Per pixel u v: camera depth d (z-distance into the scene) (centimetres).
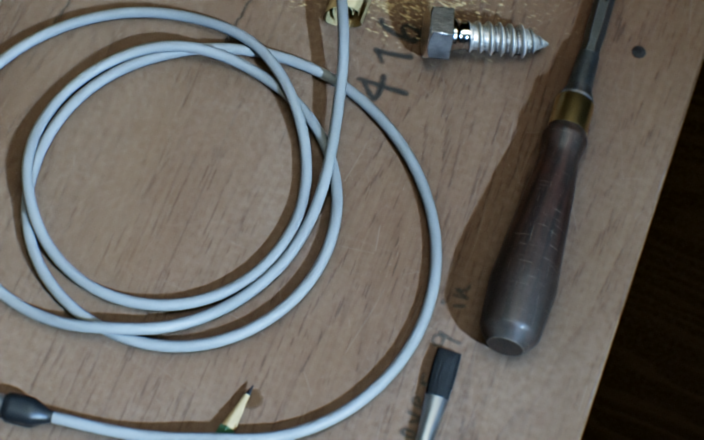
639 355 180.3
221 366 84.6
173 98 90.7
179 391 84.0
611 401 178.2
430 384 83.7
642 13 93.1
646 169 89.3
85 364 84.6
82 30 92.3
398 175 89.0
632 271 86.9
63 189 88.5
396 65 91.7
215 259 86.9
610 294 86.4
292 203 88.3
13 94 90.7
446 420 83.6
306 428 82.6
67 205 88.1
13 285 86.2
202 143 89.6
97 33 92.3
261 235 87.5
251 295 85.6
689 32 92.7
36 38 91.4
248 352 84.9
